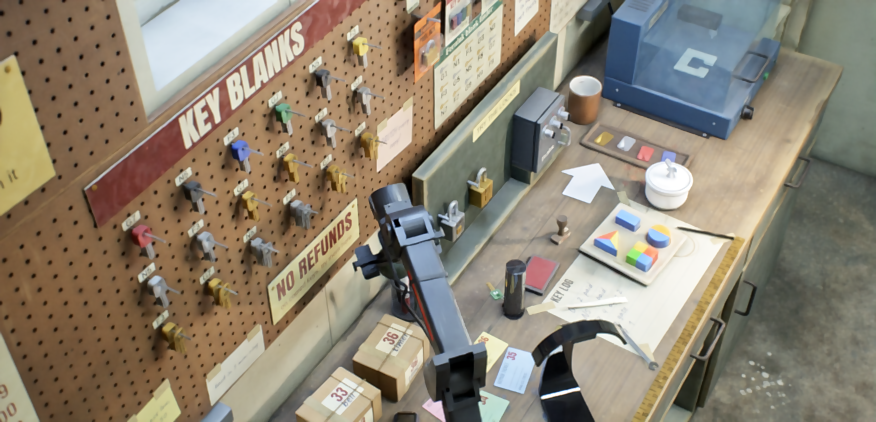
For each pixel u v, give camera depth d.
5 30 1.081
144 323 1.479
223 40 1.434
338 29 1.643
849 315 3.340
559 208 2.381
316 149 1.719
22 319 1.260
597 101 2.562
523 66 2.278
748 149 2.531
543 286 2.192
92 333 1.386
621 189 2.428
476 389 1.620
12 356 1.269
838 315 3.340
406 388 2.004
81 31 1.172
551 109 2.311
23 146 1.156
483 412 1.973
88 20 1.175
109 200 1.313
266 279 1.732
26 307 1.258
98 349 1.410
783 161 2.499
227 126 1.479
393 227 1.643
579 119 2.588
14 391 1.291
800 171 2.871
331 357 2.071
